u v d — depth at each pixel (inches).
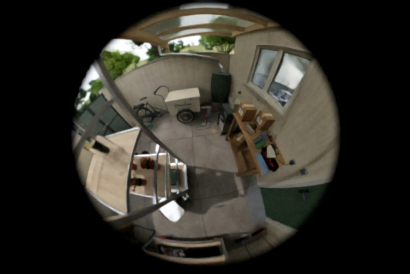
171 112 74.06
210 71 69.70
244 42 28.37
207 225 31.70
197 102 70.07
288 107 22.21
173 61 52.74
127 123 73.49
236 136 56.17
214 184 51.20
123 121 66.33
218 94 75.58
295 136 20.74
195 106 73.80
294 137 21.30
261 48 21.78
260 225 25.83
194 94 66.50
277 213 21.38
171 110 71.89
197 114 96.15
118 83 45.66
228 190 47.95
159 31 15.49
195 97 64.37
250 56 31.82
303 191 12.15
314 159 10.97
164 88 76.65
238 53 41.05
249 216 33.15
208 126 84.26
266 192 37.44
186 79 73.93
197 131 80.35
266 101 33.68
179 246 15.38
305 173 13.50
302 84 11.88
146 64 45.09
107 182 6.70
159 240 15.75
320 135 9.06
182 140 74.04
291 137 22.97
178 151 67.23
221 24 17.56
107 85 4.55
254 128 38.19
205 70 68.05
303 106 14.70
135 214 5.45
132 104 78.26
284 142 27.27
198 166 59.70
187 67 61.90
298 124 18.66
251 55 30.54
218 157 64.12
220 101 84.44
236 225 30.01
